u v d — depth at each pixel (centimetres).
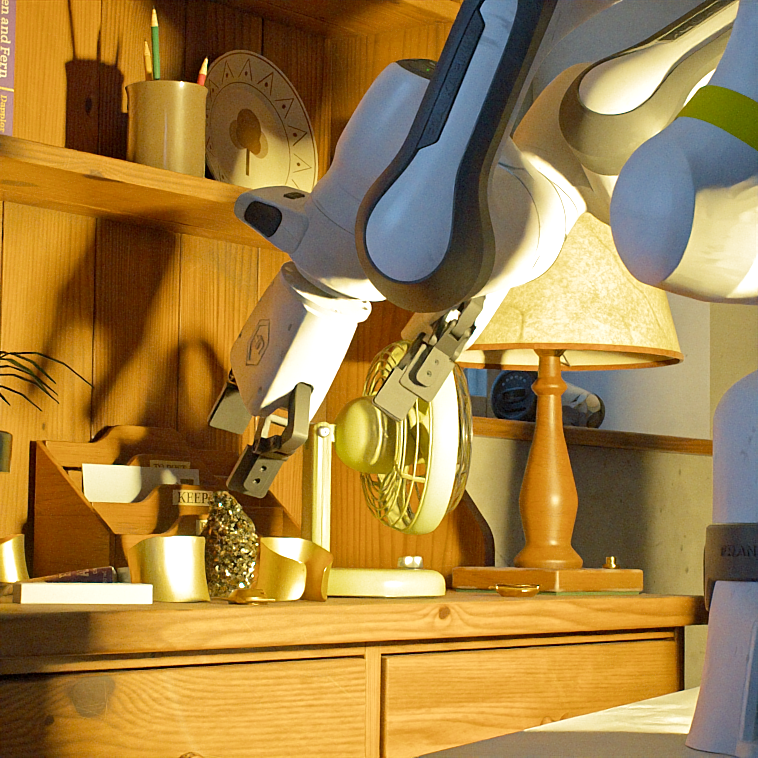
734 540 132.5
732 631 131.8
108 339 219.4
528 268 153.5
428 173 144.5
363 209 147.5
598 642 226.2
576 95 177.4
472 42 143.4
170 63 228.4
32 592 163.2
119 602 165.2
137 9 224.6
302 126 242.4
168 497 213.1
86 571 181.3
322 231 157.8
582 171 187.0
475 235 144.2
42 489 208.2
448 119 144.2
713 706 132.4
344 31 246.8
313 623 168.3
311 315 159.5
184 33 230.5
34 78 212.2
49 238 213.1
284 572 174.3
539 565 219.3
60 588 163.9
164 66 227.6
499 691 193.7
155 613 153.8
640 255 131.9
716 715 131.8
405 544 240.3
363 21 241.9
